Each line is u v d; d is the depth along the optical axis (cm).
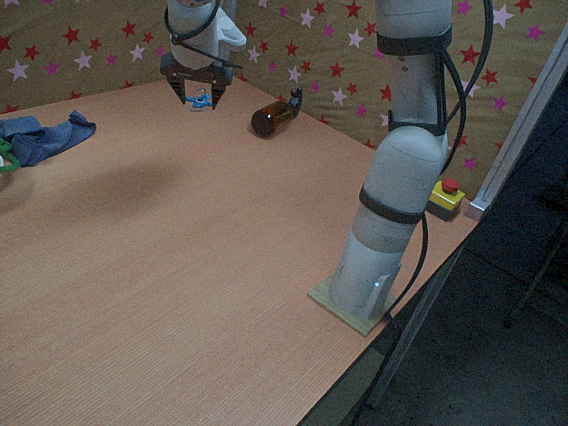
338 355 75.9
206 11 68.7
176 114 129.1
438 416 173.3
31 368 63.8
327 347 76.7
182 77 84.0
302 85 143.4
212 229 94.1
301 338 77.1
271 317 79.3
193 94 141.2
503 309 227.4
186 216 95.7
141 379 65.8
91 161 104.0
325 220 104.2
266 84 151.6
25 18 105.2
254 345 74.1
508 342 210.6
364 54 127.7
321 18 131.7
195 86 146.0
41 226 85.2
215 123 129.5
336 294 82.6
